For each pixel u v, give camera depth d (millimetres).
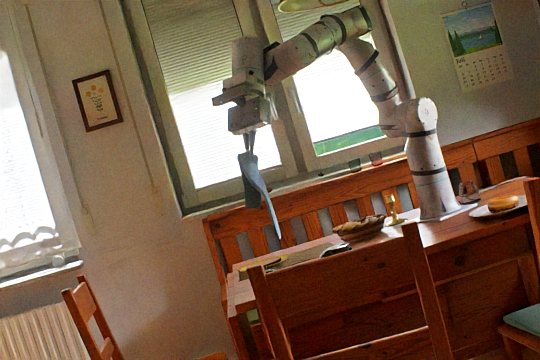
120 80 3486
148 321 3512
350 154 3659
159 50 3602
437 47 3584
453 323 3073
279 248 3548
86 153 3481
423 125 2465
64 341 3360
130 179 3496
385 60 3664
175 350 3522
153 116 3651
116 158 3490
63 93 3469
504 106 3611
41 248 3337
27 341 3341
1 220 3563
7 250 3559
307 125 3648
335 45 2298
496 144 3514
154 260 3509
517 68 3613
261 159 3647
